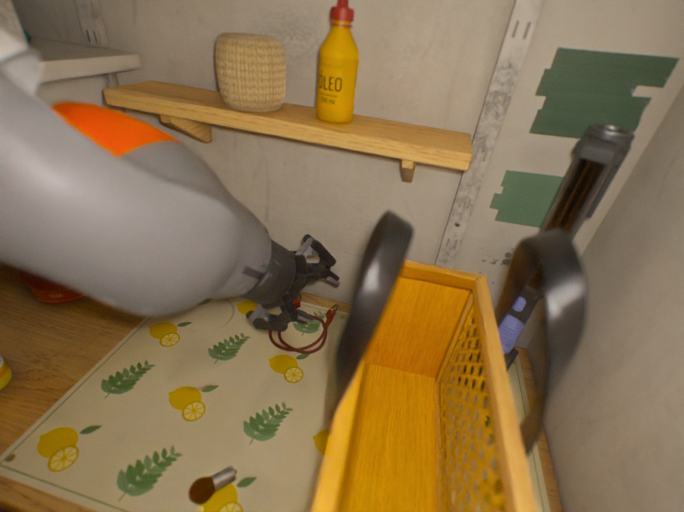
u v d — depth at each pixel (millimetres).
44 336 491
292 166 512
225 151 527
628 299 360
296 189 531
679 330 289
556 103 389
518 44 359
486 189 460
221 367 478
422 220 506
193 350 496
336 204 528
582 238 462
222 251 254
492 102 404
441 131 409
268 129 388
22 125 162
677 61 345
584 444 375
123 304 227
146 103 408
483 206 473
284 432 414
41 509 332
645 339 324
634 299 351
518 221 471
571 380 428
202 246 236
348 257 576
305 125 375
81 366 459
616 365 354
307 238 451
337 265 590
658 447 282
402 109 433
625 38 346
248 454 390
